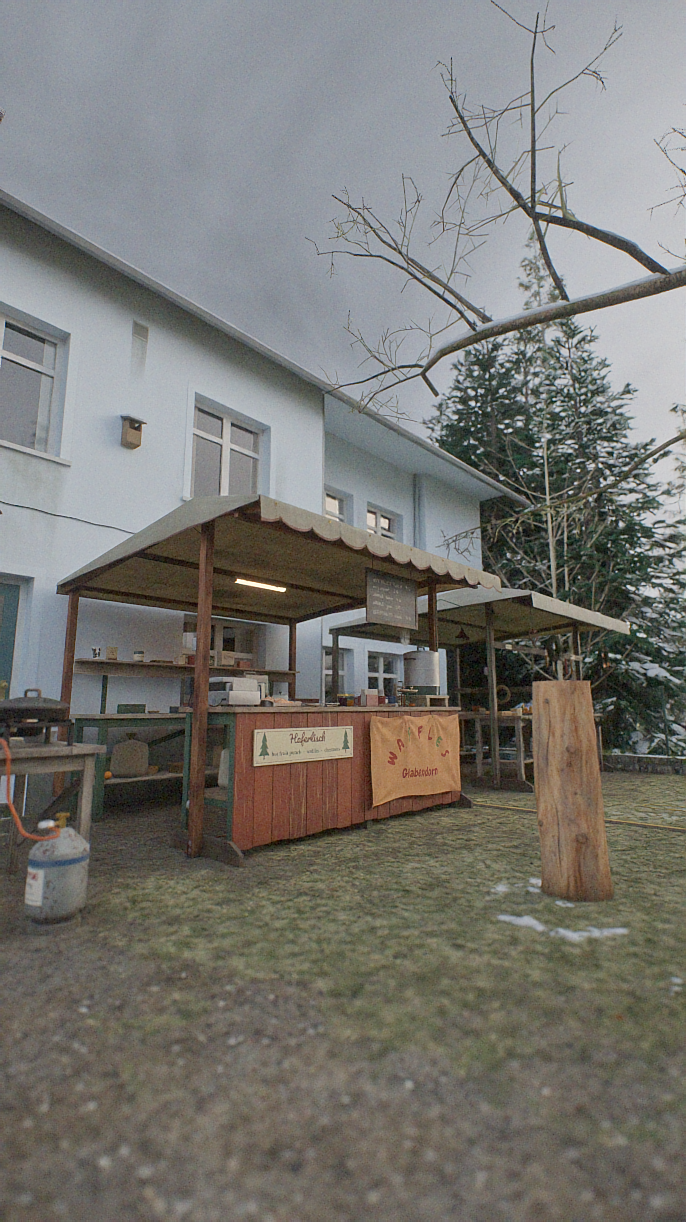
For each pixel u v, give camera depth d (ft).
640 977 6.341
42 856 7.619
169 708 19.478
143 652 17.870
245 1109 4.267
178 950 7.052
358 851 11.869
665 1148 3.887
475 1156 3.819
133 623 18.862
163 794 18.945
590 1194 3.521
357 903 8.732
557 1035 5.224
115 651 17.301
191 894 9.156
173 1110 4.256
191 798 11.571
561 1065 4.787
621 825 14.446
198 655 12.044
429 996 5.928
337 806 13.248
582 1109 4.264
